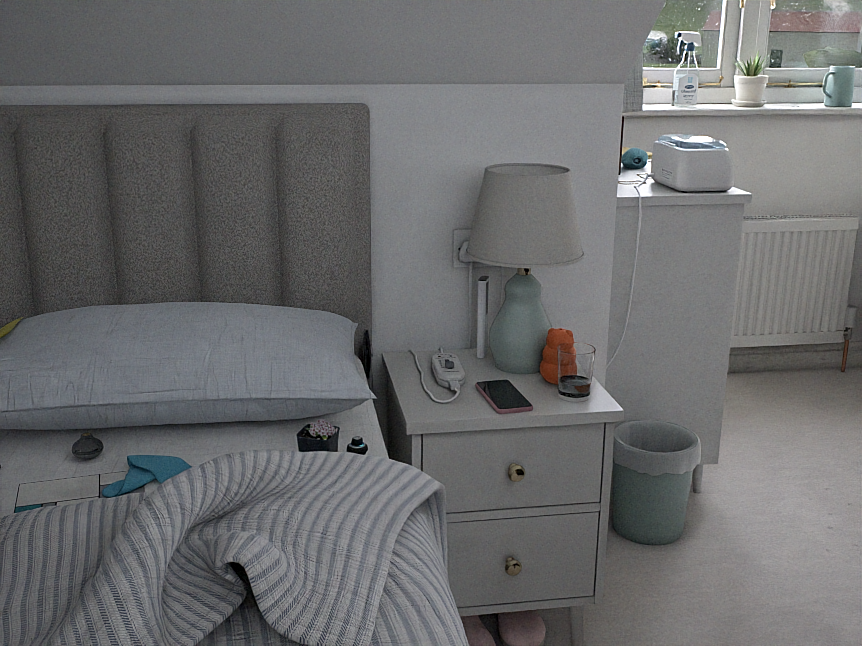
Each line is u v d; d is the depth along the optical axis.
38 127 1.903
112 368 1.587
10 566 1.127
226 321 1.725
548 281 2.248
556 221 1.927
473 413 1.855
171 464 1.516
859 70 3.617
